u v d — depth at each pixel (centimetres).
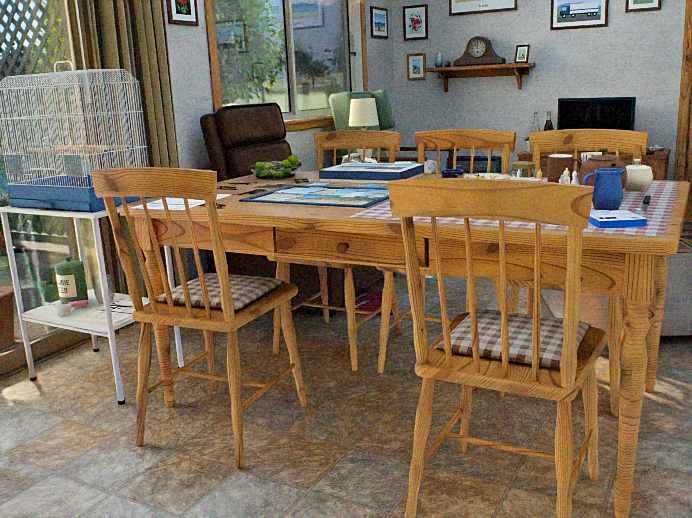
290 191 229.1
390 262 182.7
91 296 279.6
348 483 190.4
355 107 426.4
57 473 201.3
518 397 237.1
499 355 157.3
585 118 489.6
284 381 258.9
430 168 463.3
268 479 194.1
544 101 523.1
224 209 204.9
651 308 227.4
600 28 490.9
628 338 156.7
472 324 148.3
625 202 187.1
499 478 189.3
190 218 183.7
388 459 201.8
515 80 529.7
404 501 181.0
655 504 174.0
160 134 322.7
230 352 196.9
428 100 568.3
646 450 199.5
